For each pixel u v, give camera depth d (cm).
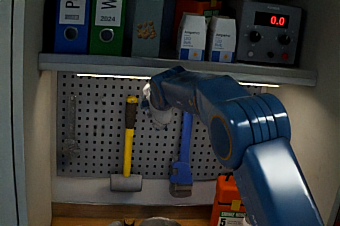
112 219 149.1
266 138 58.5
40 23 95.6
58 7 97.1
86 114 135.2
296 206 54.4
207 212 154.0
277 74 106.3
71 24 99.0
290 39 113.5
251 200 57.6
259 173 55.9
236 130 57.3
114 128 138.2
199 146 144.6
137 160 143.2
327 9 102.6
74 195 145.5
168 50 120.7
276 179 55.8
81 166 141.2
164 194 150.2
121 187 138.4
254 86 139.9
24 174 82.5
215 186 152.0
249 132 57.6
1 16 71.2
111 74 103.5
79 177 143.3
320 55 106.5
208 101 65.9
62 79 130.2
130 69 100.7
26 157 84.2
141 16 102.8
